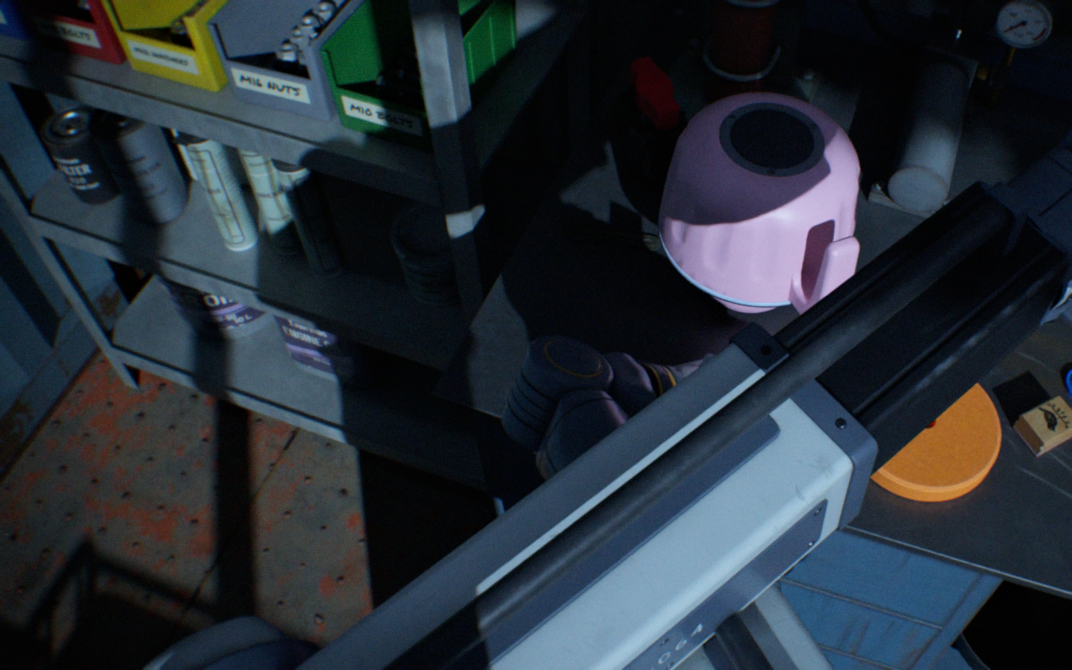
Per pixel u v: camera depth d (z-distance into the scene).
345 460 1.833
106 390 1.857
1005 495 0.907
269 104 1.159
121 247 1.447
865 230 1.091
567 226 1.047
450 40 0.958
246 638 0.406
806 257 0.858
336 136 1.148
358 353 1.679
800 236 0.838
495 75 1.217
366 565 1.715
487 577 0.406
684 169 0.847
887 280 0.457
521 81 1.240
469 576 0.406
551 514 0.422
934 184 1.058
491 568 0.408
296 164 1.157
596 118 1.153
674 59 1.217
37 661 1.528
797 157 0.843
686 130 0.870
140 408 1.843
